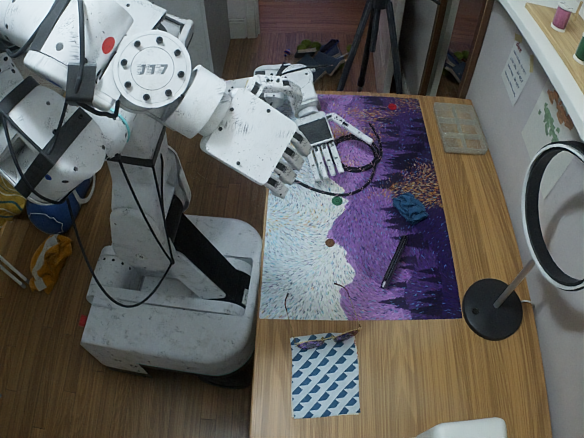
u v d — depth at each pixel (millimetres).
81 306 1724
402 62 2405
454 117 1279
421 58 1995
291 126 495
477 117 1283
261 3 3125
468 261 993
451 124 1260
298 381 839
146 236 975
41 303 1724
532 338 874
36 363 1564
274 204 1088
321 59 2552
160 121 492
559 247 847
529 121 981
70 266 1834
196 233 1212
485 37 1220
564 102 523
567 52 556
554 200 873
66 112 559
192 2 2028
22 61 2201
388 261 995
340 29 2896
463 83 1380
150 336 1270
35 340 1623
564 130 818
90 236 1927
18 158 587
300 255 1006
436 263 990
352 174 1143
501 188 1121
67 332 1653
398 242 1024
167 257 1022
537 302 931
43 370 1550
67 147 547
